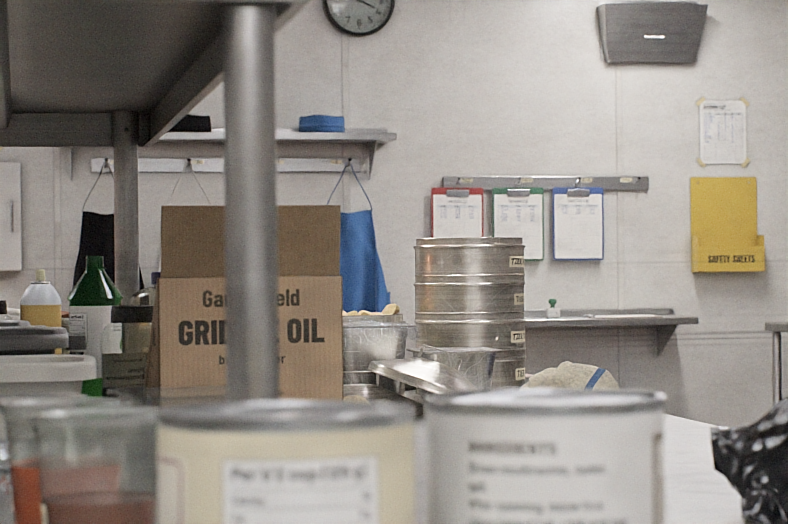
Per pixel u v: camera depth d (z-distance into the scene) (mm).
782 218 8714
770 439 1925
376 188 8362
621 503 1221
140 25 2056
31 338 2595
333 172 8326
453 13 8428
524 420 1210
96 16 1978
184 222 2573
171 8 1922
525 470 1210
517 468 1211
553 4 8514
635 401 1228
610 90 8563
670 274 8613
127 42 2212
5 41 2092
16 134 3212
